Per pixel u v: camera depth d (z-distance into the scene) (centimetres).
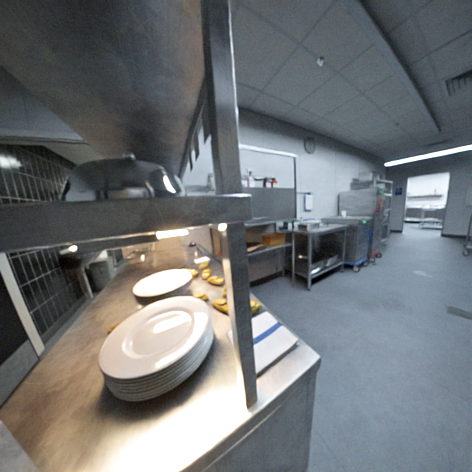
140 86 27.8
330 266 238.7
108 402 26.6
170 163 75.6
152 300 52.0
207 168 178.0
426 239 413.1
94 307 59.2
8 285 108.5
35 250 145.8
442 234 430.0
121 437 21.7
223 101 16.4
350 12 84.7
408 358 103.8
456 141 309.4
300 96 172.5
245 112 192.7
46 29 16.1
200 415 24.7
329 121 230.1
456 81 142.3
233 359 35.4
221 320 49.3
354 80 148.5
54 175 188.9
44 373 31.7
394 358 105.5
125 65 23.0
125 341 33.4
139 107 33.6
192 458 19.5
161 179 27.6
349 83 152.5
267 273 249.5
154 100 32.0
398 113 208.2
